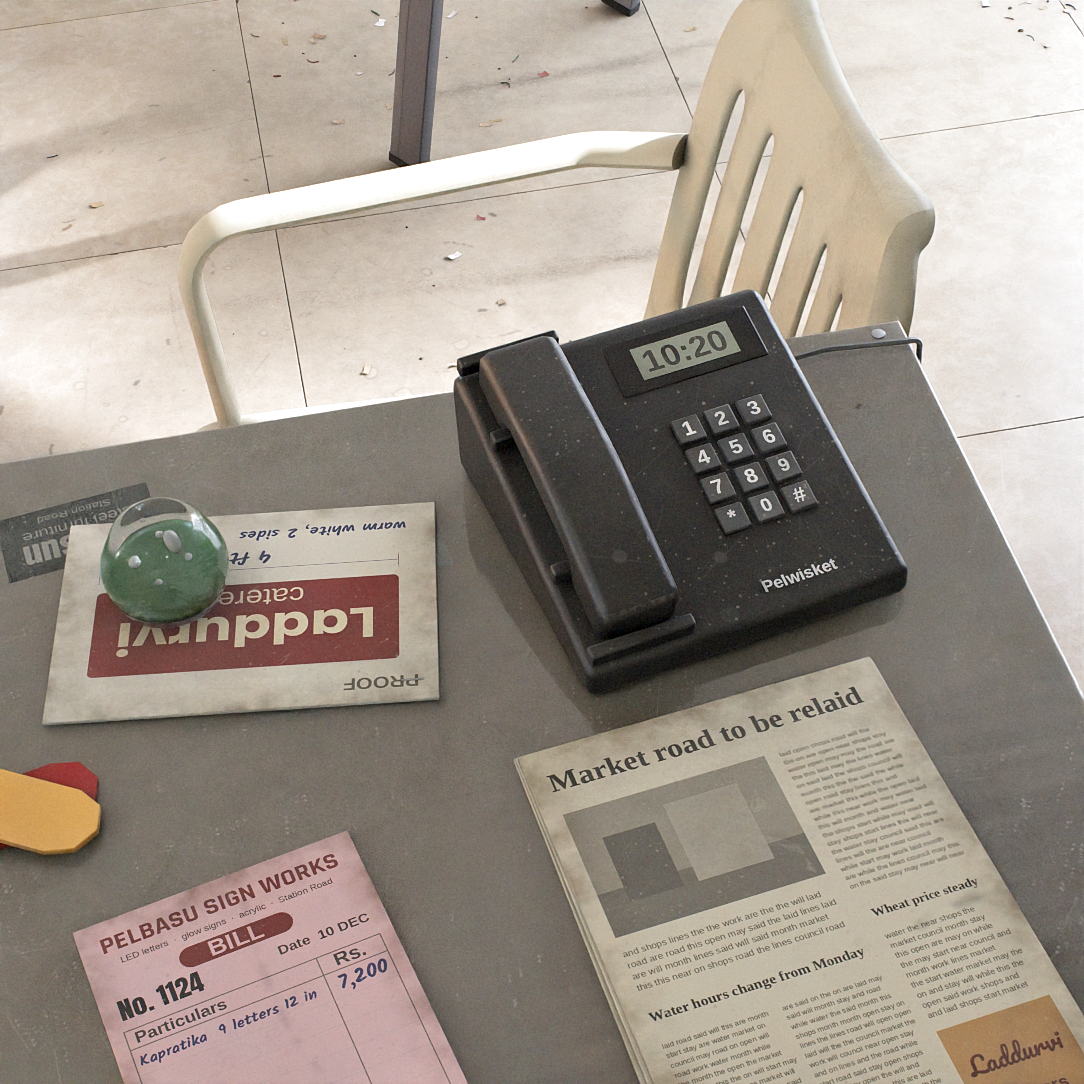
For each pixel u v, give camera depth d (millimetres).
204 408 2593
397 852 1061
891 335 1322
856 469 1240
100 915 1041
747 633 1132
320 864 1048
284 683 1133
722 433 1182
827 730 1089
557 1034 985
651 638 1107
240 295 2744
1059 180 2845
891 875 1025
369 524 1214
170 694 1131
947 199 2826
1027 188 2836
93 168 2955
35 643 1170
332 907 1030
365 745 1110
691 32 3134
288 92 3067
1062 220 2784
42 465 1270
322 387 2611
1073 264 2720
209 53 3147
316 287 2749
